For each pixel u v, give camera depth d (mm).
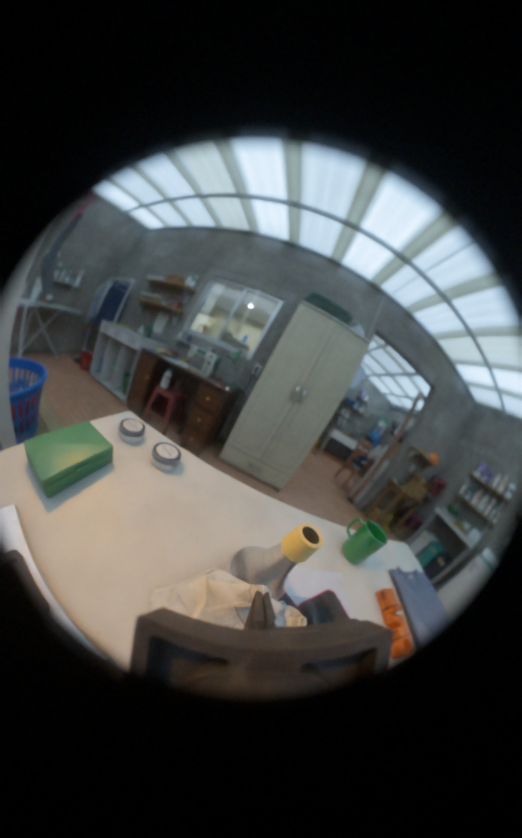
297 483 2109
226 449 1675
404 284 999
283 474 1650
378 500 1889
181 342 1900
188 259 1596
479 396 1135
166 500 246
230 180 486
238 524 277
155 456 295
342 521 1664
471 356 883
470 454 1237
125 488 214
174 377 1918
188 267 1631
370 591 182
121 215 782
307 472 2605
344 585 198
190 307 1777
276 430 1557
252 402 1531
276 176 392
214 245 1504
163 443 339
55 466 118
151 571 127
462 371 1260
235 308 1765
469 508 885
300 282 1535
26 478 82
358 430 4450
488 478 719
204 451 1770
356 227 659
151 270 1680
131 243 1437
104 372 1662
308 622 111
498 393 622
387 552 324
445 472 1663
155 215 1052
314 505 1777
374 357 2863
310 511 1630
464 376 1282
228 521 274
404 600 133
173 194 651
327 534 343
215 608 80
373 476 2201
